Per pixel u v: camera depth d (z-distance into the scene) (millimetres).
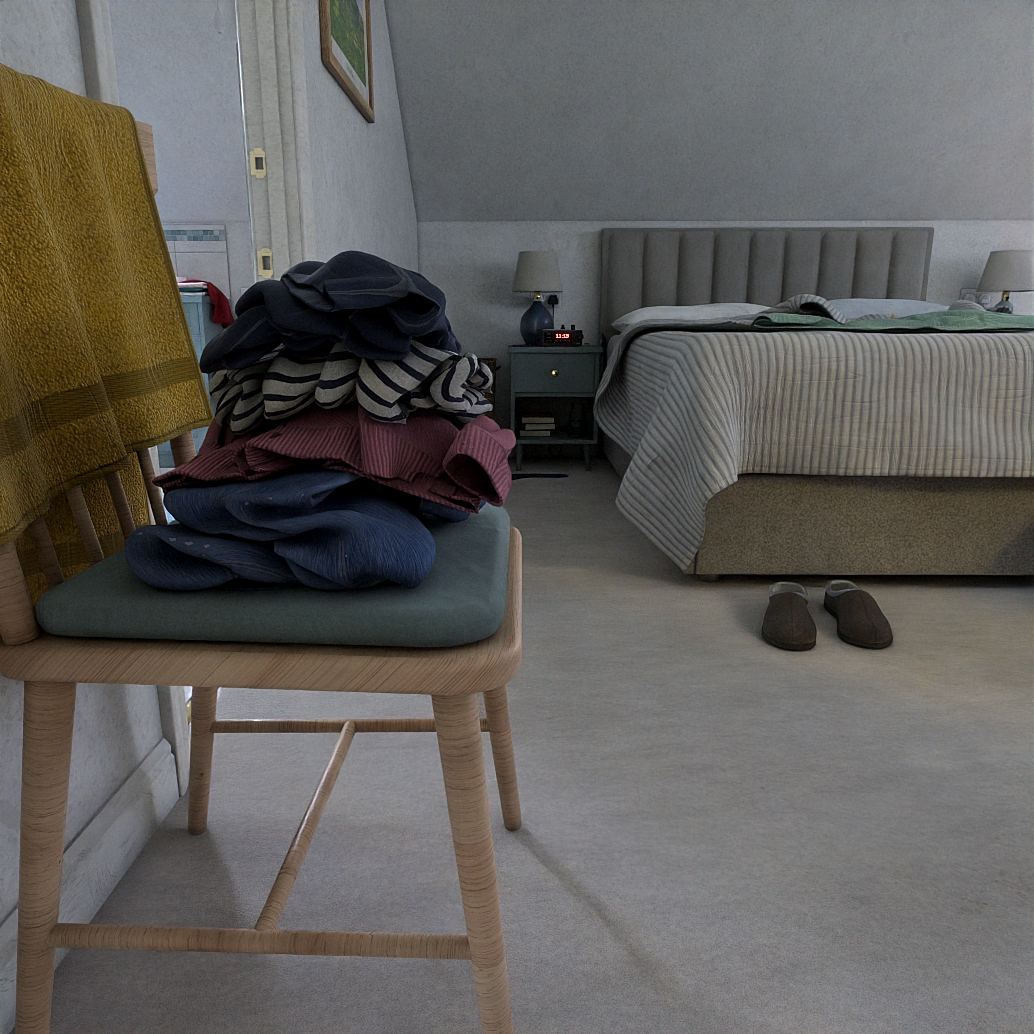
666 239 3697
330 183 2059
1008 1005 776
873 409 1827
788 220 3745
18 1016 660
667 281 3743
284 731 996
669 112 3242
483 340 3904
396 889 938
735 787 1145
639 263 3734
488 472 638
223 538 604
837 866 977
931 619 1799
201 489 615
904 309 3301
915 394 1828
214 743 1267
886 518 1947
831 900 919
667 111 3238
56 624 588
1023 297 3816
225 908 908
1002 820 1067
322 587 604
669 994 790
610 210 3702
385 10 2881
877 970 819
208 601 592
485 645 586
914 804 1103
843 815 1079
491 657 569
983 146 3372
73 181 763
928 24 2909
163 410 862
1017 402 1830
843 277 3726
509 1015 647
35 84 721
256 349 638
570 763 1208
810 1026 754
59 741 614
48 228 690
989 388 1826
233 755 1232
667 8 2867
